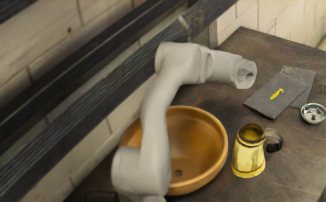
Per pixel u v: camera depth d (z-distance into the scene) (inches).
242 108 56.47
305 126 54.61
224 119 54.78
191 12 40.20
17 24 36.62
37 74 40.76
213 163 46.47
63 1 41.16
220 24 73.27
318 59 65.29
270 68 63.05
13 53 37.14
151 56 35.78
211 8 42.01
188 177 47.14
